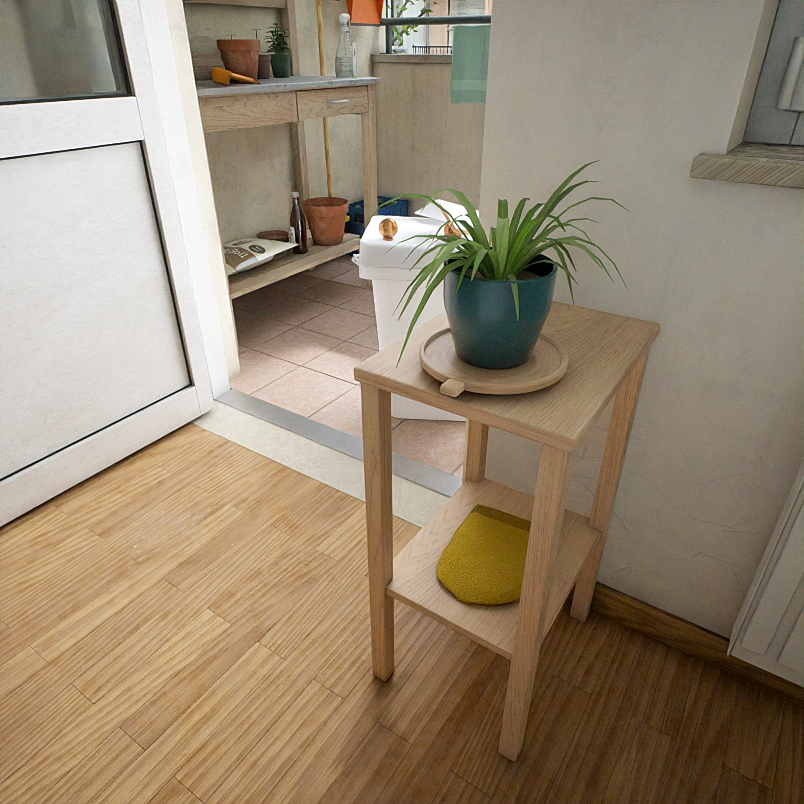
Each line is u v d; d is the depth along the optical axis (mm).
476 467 1148
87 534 1379
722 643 1050
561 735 976
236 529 1393
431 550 1009
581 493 1100
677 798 894
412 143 3064
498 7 828
